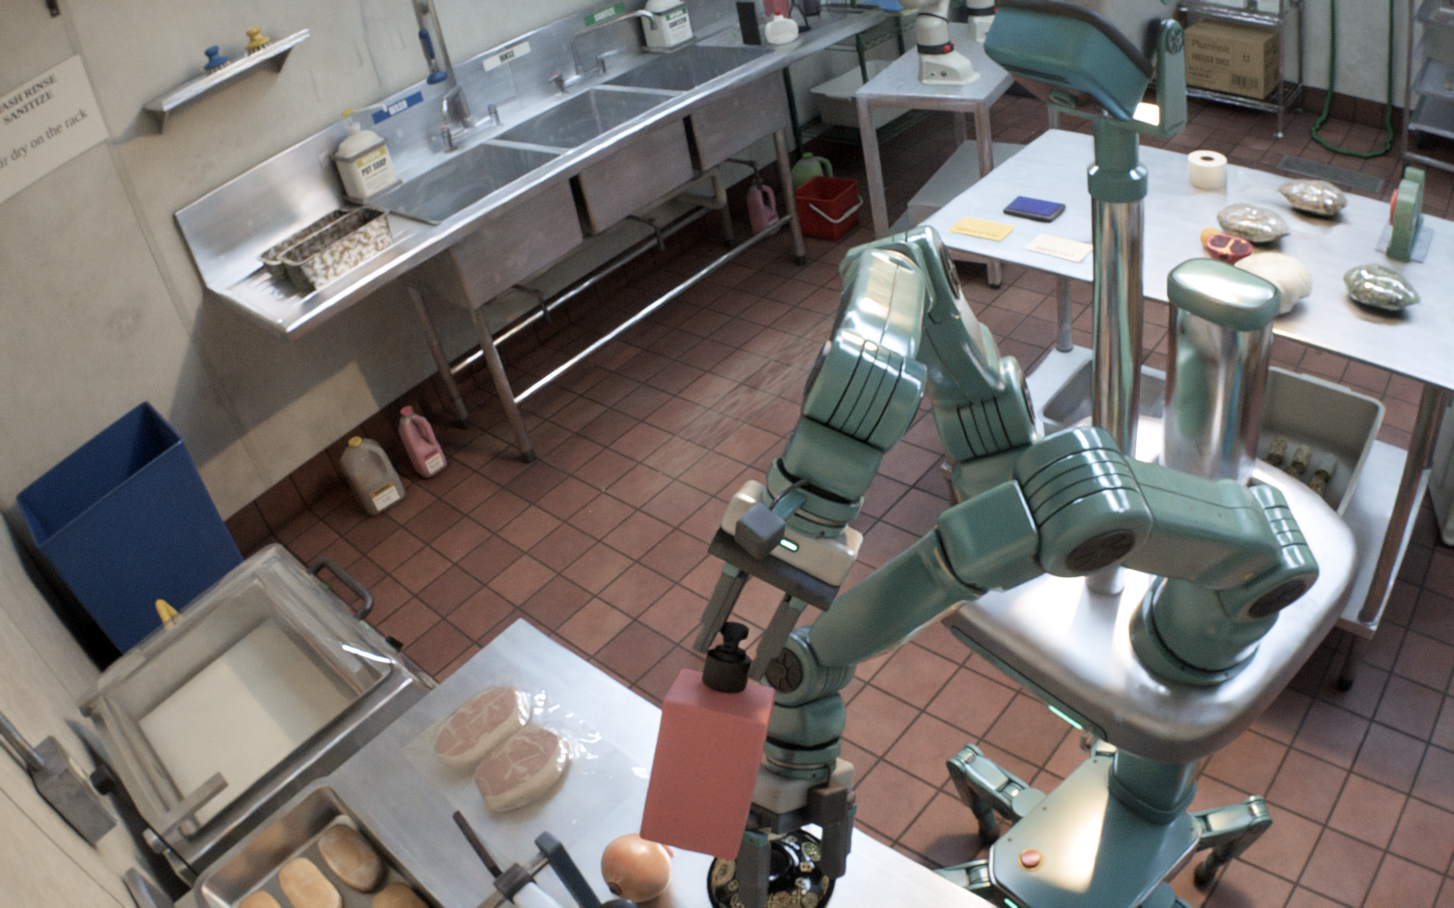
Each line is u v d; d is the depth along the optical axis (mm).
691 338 3772
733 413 3351
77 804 978
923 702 2313
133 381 2730
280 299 2618
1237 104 4846
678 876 1085
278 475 3234
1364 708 2003
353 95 3014
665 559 2855
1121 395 997
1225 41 4424
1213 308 1068
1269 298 1052
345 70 2960
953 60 3360
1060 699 1122
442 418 3646
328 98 2951
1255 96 4484
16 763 931
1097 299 949
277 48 2527
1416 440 1620
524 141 3420
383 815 1205
